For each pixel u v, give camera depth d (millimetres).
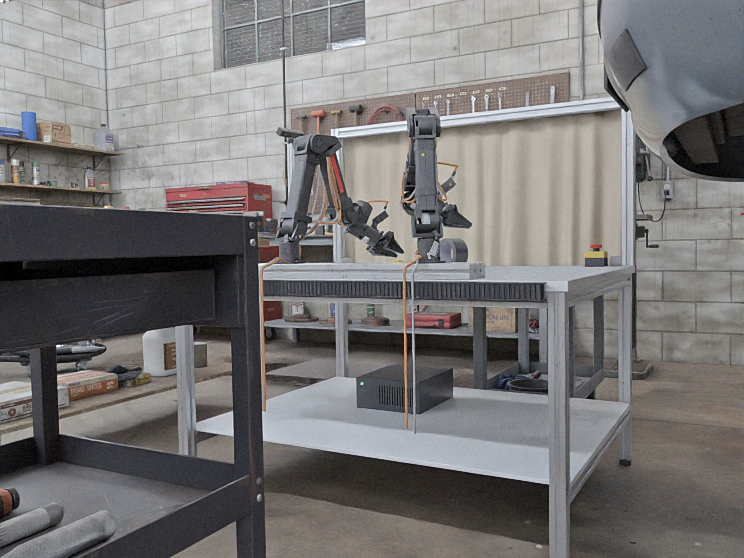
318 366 4665
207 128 6392
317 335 5927
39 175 6113
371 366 4622
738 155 2222
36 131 6102
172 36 6541
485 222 2806
